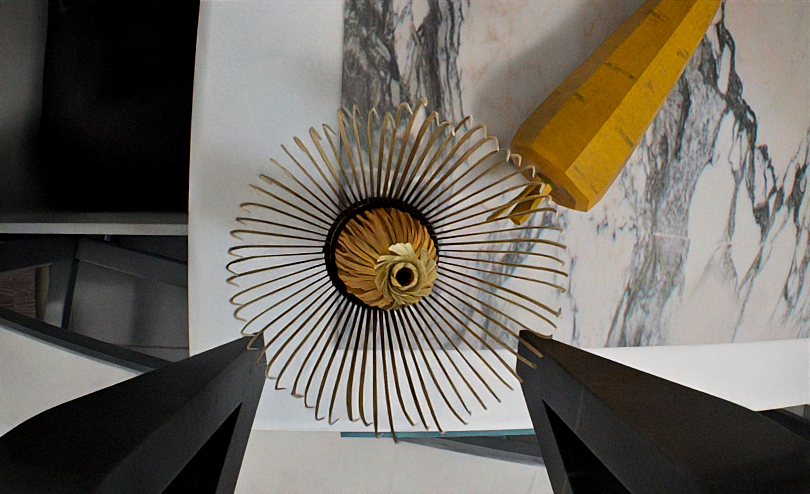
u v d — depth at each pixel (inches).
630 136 7.83
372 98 8.60
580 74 8.07
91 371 13.59
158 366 14.79
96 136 28.69
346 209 6.76
